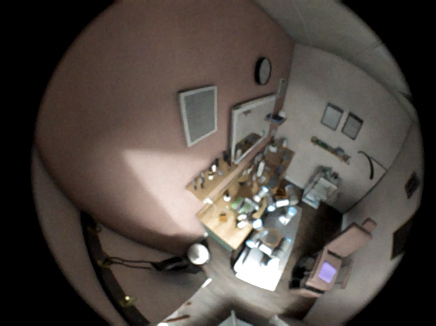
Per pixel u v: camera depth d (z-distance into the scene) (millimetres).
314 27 361
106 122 252
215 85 546
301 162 2101
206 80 506
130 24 99
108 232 340
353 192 1475
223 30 365
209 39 362
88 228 193
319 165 1850
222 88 618
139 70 255
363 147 1069
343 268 789
